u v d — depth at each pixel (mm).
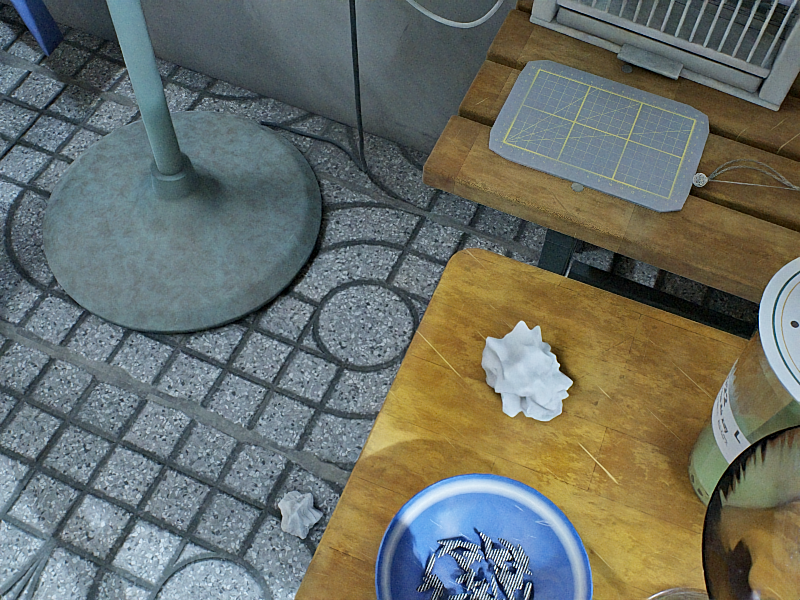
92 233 1150
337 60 1209
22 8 1231
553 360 519
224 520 992
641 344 555
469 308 565
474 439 517
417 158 1286
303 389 1082
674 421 528
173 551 972
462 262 584
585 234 739
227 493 1009
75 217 1166
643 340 557
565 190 748
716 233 730
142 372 1087
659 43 812
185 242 1139
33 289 1145
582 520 493
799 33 736
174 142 1075
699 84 822
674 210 739
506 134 776
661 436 522
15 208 1213
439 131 1238
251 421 1057
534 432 521
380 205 1237
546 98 801
